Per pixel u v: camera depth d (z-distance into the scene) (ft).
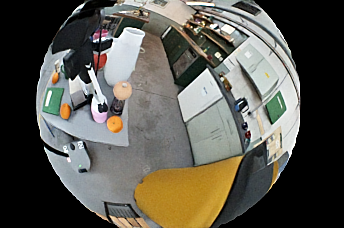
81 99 0.895
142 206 1.299
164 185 1.738
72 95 0.675
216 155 3.392
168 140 4.441
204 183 1.135
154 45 9.512
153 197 1.411
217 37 6.090
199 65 6.090
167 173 2.485
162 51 9.622
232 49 4.957
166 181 1.908
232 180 0.789
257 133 3.093
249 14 2.024
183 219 0.437
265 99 2.967
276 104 2.000
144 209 1.159
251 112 3.640
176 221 0.430
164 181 1.950
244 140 2.689
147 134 4.011
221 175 1.088
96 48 0.437
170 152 4.122
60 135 1.268
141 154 3.346
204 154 3.922
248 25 2.974
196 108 4.925
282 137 1.227
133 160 3.010
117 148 2.914
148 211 1.010
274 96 2.153
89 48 0.320
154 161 3.460
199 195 0.882
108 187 1.655
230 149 2.940
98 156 2.236
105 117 1.046
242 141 2.530
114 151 2.772
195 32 7.579
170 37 9.462
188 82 7.431
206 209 0.491
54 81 0.485
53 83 0.474
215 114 3.990
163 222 0.488
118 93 0.913
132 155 3.111
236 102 3.881
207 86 4.555
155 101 5.289
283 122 1.447
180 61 6.987
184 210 0.668
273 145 1.744
